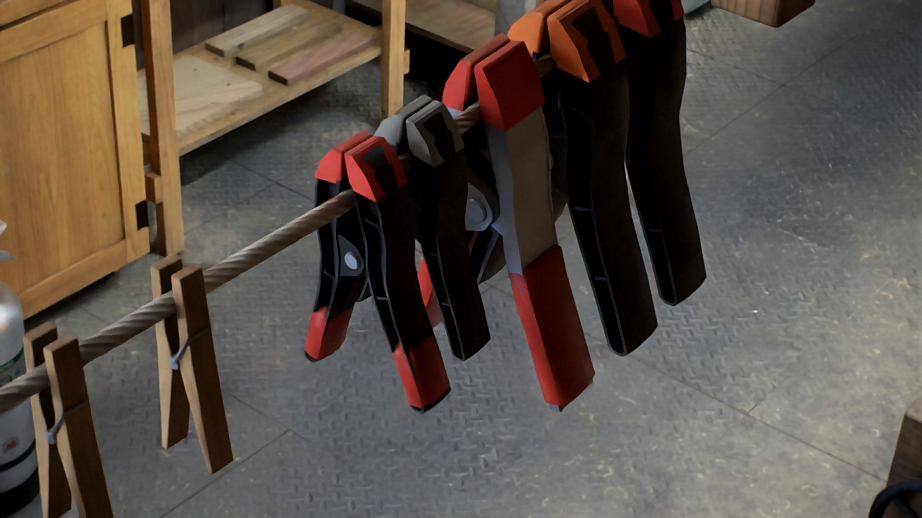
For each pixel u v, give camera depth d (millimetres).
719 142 3939
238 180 3695
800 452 3011
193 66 3618
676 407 3102
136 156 3129
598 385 3146
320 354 635
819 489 2930
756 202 3721
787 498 2906
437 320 723
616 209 687
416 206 610
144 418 3004
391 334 602
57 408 493
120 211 3164
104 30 2948
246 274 3395
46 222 3018
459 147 598
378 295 597
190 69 3606
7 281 2997
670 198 718
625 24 672
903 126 4047
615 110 658
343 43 3749
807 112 4083
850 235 3626
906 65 4321
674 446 3008
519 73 620
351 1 4058
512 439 3003
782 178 3814
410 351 600
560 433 3024
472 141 663
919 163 3901
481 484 2899
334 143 3850
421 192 604
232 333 3227
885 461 3001
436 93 4074
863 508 2894
